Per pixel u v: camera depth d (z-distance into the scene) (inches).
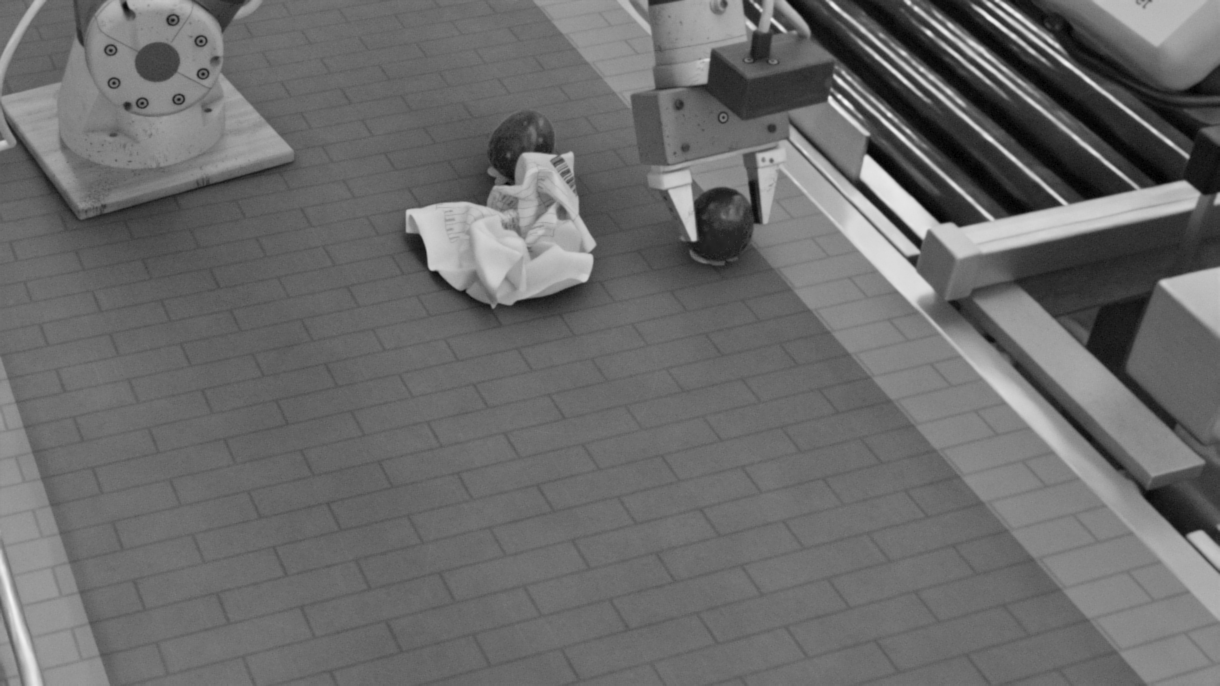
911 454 44.95
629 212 52.89
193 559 41.96
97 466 44.36
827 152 55.34
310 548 42.27
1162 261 55.05
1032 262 49.44
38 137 54.91
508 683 39.19
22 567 41.72
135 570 41.68
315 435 45.30
